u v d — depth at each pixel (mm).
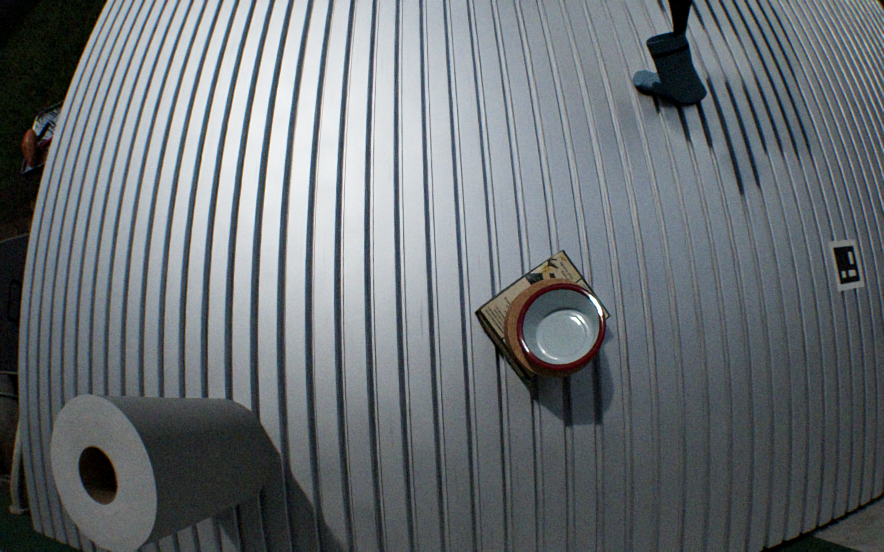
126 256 538
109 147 576
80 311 523
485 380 499
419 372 502
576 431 486
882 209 538
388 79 579
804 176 549
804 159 552
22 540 630
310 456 485
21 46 1669
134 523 253
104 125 586
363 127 564
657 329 506
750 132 560
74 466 261
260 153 561
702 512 459
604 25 597
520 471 478
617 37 596
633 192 542
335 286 525
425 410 494
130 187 559
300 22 608
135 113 587
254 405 503
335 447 486
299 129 567
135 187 559
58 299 527
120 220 549
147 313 521
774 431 476
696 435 479
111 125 585
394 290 521
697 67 583
